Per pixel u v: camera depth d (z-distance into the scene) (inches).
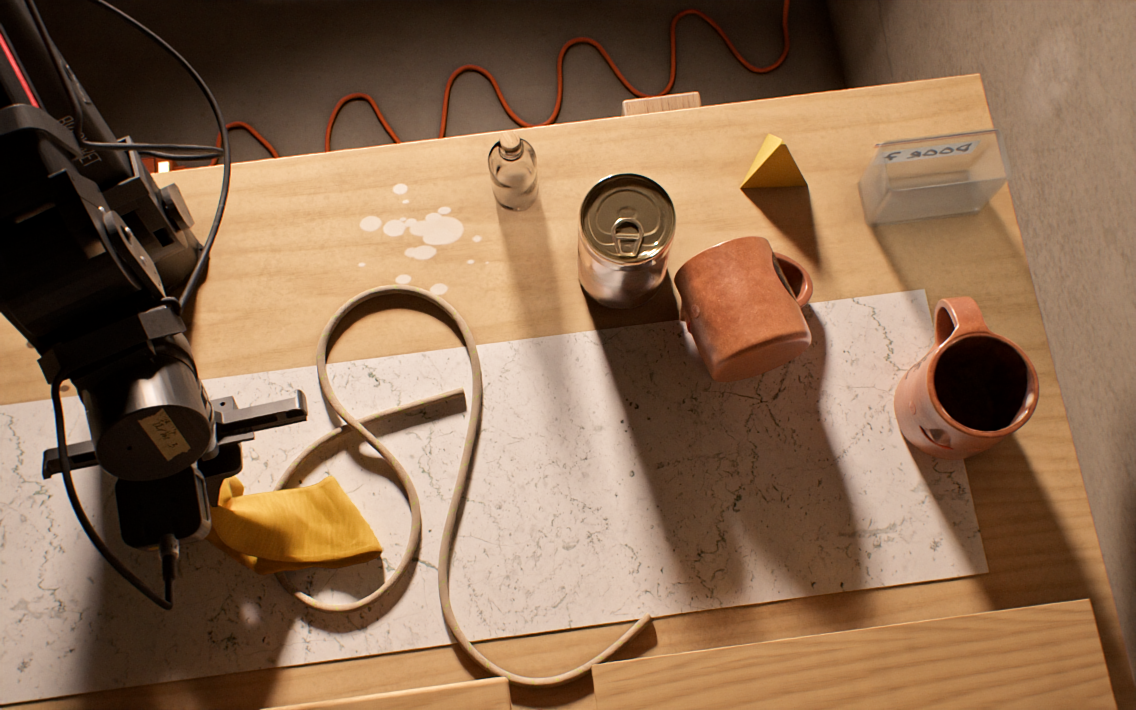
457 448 35.63
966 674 31.14
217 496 31.38
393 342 36.61
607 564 34.65
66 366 23.99
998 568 34.55
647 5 72.68
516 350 36.46
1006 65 48.21
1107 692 30.98
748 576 34.51
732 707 30.97
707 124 38.53
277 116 70.86
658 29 72.22
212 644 34.14
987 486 35.21
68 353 24.03
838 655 31.30
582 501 35.16
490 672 33.66
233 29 72.51
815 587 34.41
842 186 37.89
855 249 37.30
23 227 23.55
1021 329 36.53
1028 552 34.66
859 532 34.83
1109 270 41.94
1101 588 34.36
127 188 31.17
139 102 71.21
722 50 71.78
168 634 34.23
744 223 37.58
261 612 34.37
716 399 35.97
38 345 24.77
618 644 33.79
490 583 34.53
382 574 34.63
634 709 30.98
